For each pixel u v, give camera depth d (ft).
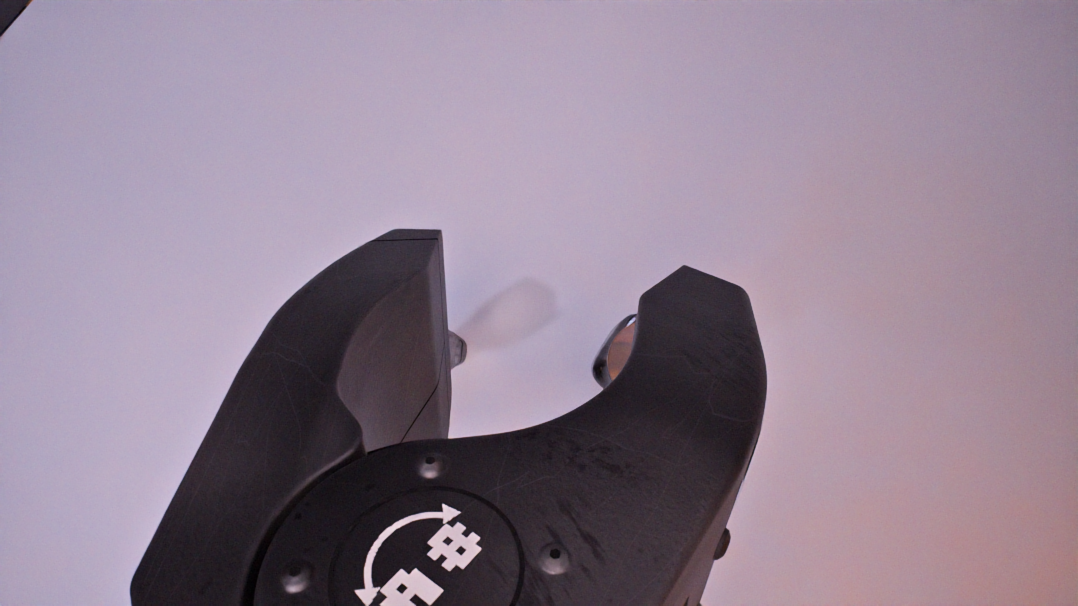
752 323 0.458
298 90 1.687
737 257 1.558
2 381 1.700
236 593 0.272
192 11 1.731
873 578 1.478
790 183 1.560
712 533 0.331
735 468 0.333
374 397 0.454
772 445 1.519
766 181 1.565
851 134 1.556
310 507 0.304
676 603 0.317
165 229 1.691
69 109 1.741
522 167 1.620
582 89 1.622
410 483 0.316
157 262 1.686
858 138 1.554
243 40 1.711
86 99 1.739
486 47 1.651
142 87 1.727
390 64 1.671
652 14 1.620
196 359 1.658
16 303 1.713
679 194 1.581
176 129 1.709
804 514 1.501
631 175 1.595
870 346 1.516
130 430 1.659
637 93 1.609
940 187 1.529
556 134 1.619
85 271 1.702
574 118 1.618
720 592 1.505
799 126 1.568
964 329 1.501
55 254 1.713
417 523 0.300
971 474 1.476
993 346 1.492
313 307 0.423
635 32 1.621
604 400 0.362
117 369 1.674
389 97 1.664
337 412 0.349
